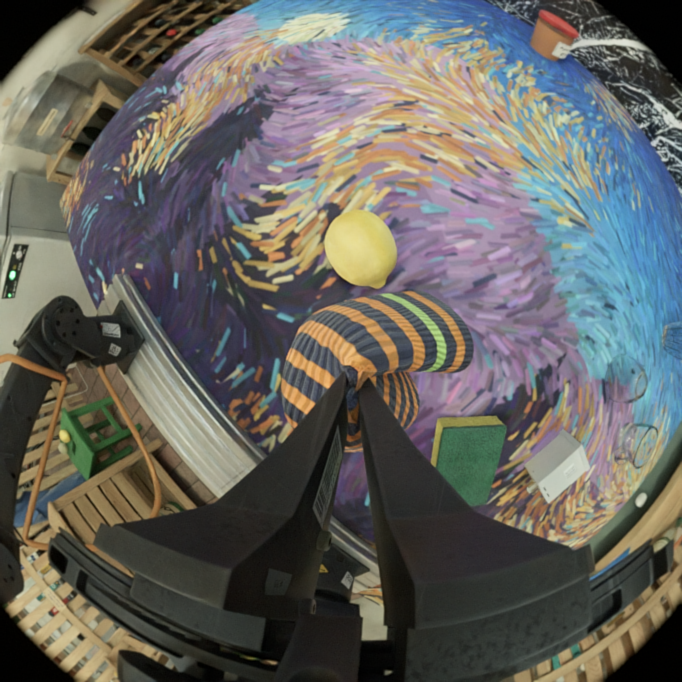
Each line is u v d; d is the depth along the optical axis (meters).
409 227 0.267
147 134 0.295
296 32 0.241
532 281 0.254
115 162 0.309
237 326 0.305
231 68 0.264
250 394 0.312
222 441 0.298
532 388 0.266
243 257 0.295
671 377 0.217
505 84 0.216
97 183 0.320
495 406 0.275
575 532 0.272
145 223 0.310
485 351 0.271
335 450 0.075
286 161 0.275
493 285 0.261
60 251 0.698
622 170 0.198
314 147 0.269
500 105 0.225
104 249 0.327
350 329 0.104
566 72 0.177
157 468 1.149
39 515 0.510
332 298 0.287
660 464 0.283
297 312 0.293
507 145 0.235
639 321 0.228
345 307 0.129
